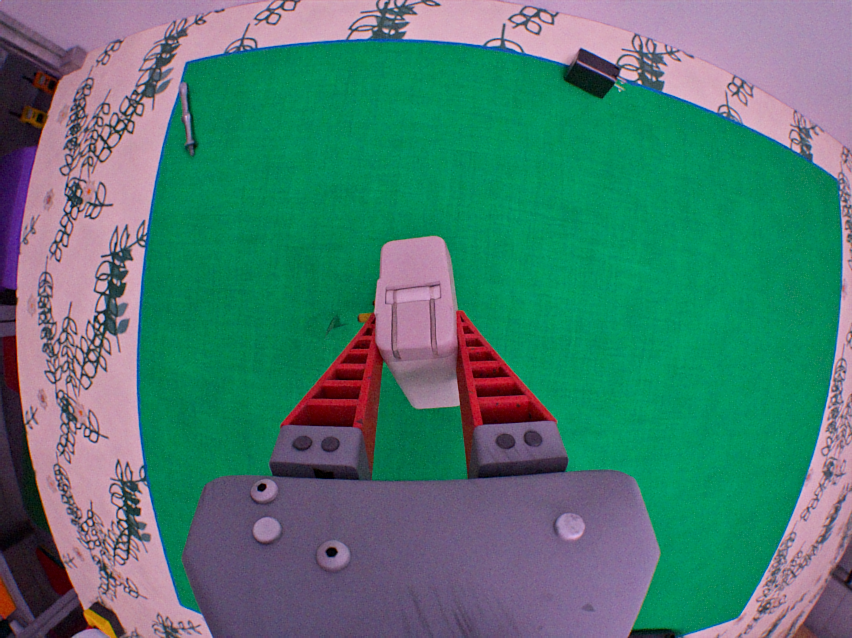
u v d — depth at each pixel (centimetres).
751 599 41.6
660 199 38.6
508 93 38.5
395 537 6.1
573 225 39.2
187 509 42.4
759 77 34.5
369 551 5.8
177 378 41.3
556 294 39.6
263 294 40.4
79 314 41.5
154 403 41.6
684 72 37.5
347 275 40.1
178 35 38.9
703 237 38.7
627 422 40.1
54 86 66.1
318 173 39.6
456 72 38.5
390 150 39.2
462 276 39.8
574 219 39.1
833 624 58.2
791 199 37.8
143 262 40.6
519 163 39.0
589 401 40.1
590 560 5.4
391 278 13.5
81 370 42.0
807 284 38.4
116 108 39.7
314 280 40.2
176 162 39.8
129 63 39.3
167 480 42.2
